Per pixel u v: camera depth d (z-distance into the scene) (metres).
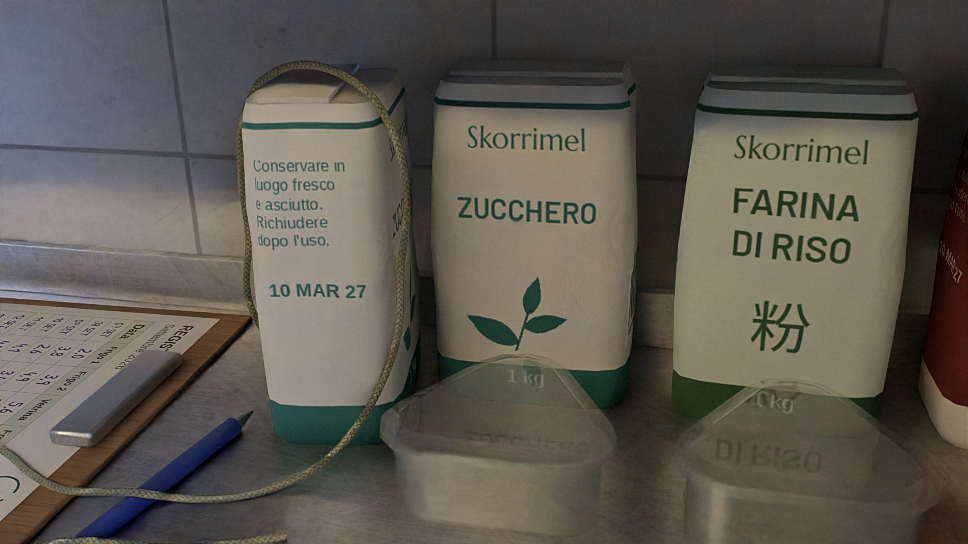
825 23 0.478
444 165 0.456
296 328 0.437
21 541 0.393
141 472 0.444
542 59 0.519
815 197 0.419
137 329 0.581
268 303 0.433
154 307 0.622
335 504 0.418
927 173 0.493
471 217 0.462
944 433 0.452
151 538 0.399
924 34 0.470
